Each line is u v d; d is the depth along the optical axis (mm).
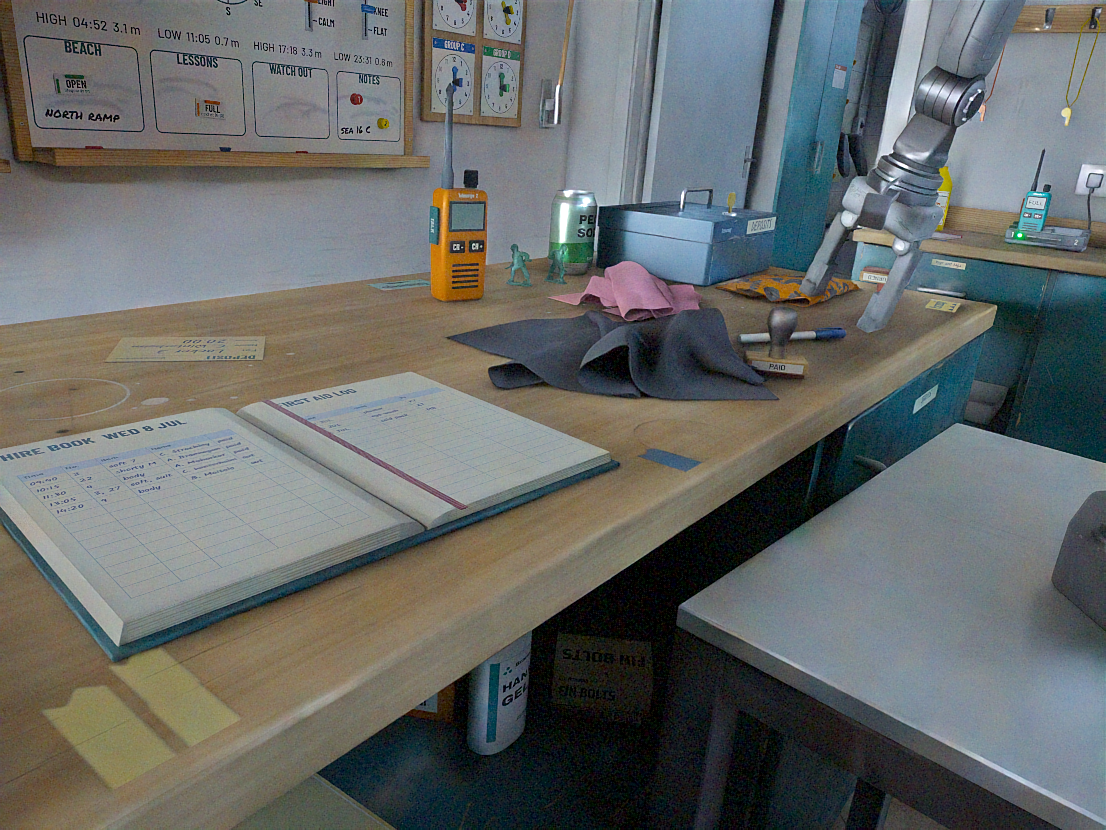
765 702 484
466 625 360
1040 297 2066
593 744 712
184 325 776
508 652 660
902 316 1066
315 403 570
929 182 777
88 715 285
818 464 776
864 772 448
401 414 561
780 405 673
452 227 920
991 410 2278
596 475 512
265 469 455
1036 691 455
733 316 991
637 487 499
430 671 349
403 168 2730
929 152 765
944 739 413
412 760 679
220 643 328
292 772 299
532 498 471
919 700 440
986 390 2503
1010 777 393
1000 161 2430
